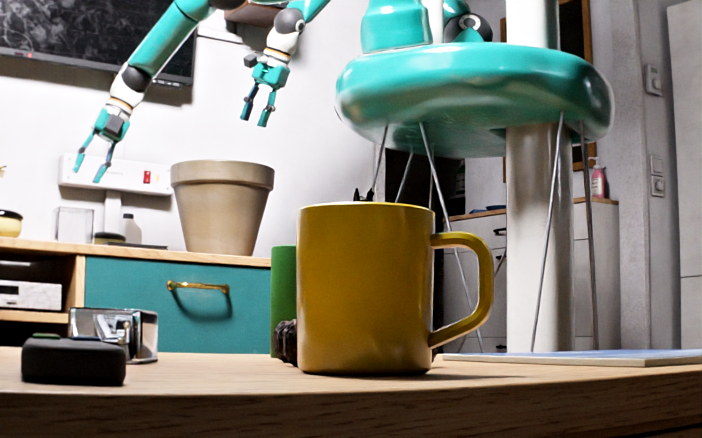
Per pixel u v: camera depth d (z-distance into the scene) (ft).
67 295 5.719
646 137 11.871
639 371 1.721
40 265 6.330
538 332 5.211
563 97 5.093
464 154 6.289
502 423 1.373
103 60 7.031
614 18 12.219
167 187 7.375
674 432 1.884
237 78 8.096
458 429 1.316
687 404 1.686
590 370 1.834
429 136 5.719
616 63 12.135
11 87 6.726
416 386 1.311
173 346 5.974
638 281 11.527
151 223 7.422
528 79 4.996
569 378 1.514
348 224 1.637
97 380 1.090
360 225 1.635
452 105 5.098
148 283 5.912
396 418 1.248
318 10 6.733
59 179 6.863
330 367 1.616
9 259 6.276
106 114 5.901
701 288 11.560
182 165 6.509
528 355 2.399
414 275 1.666
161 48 5.904
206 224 6.489
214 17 8.000
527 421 1.407
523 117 5.211
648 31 12.210
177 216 7.584
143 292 5.881
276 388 1.206
